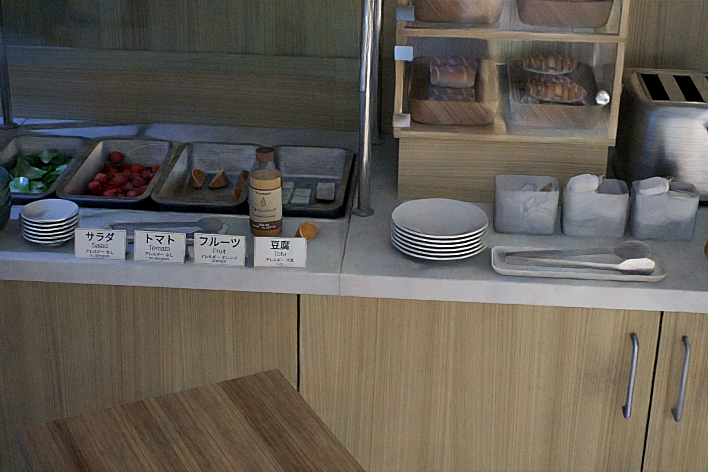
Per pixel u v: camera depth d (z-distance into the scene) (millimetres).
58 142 2565
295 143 2599
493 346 2093
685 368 2040
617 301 2019
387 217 2252
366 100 2173
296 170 2550
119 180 2413
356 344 2111
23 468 2265
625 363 2088
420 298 2042
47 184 2418
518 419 2147
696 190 2299
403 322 2087
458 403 2143
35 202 2144
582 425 2143
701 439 2137
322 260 2082
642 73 2441
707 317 2043
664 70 2465
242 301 2093
